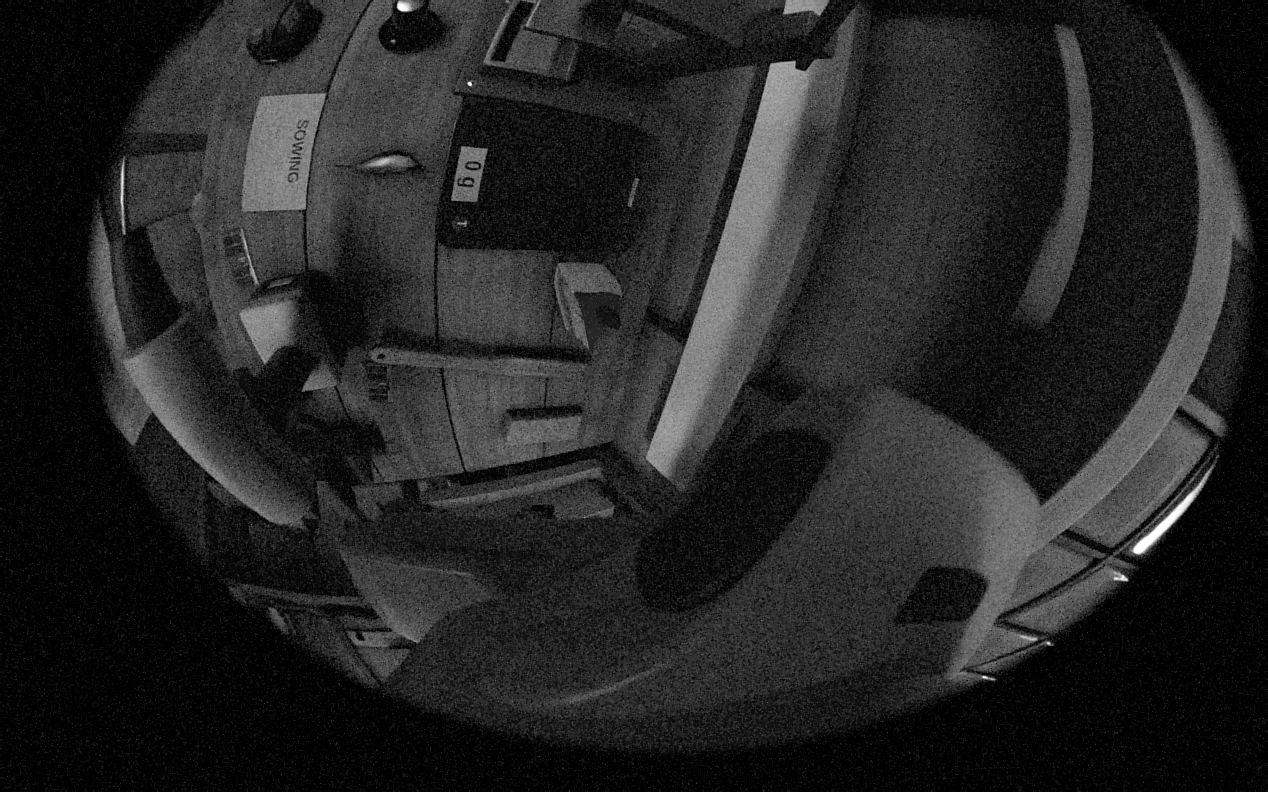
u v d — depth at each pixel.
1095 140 0.098
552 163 0.317
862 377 0.314
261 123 0.128
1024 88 0.156
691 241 0.496
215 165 0.108
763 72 0.377
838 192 0.328
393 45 0.168
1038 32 0.109
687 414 0.446
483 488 0.457
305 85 0.142
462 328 0.352
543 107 0.294
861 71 0.267
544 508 0.143
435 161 0.263
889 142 0.278
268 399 0.109
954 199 0.240
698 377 0.429
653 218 0.441
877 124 0.283
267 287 0.174
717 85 0.439
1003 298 0.212
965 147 0.222
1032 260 0.190
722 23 0.166
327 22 0.113
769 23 0.164
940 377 0.253
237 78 0.078
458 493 0.426
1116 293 0.061
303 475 0.093
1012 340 0.204
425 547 0.069
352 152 0.208
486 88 0.246
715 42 0.180
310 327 0.187
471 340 0.364
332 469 0.210
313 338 0.190
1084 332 0.083
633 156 0.365
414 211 0.272
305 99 0.149
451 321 0.341
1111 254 0.073
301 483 0.087
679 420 0.458
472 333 0.362
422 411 0.354
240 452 0.055
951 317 0.249
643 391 0.599
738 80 0.409
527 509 0.139
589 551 0.065
